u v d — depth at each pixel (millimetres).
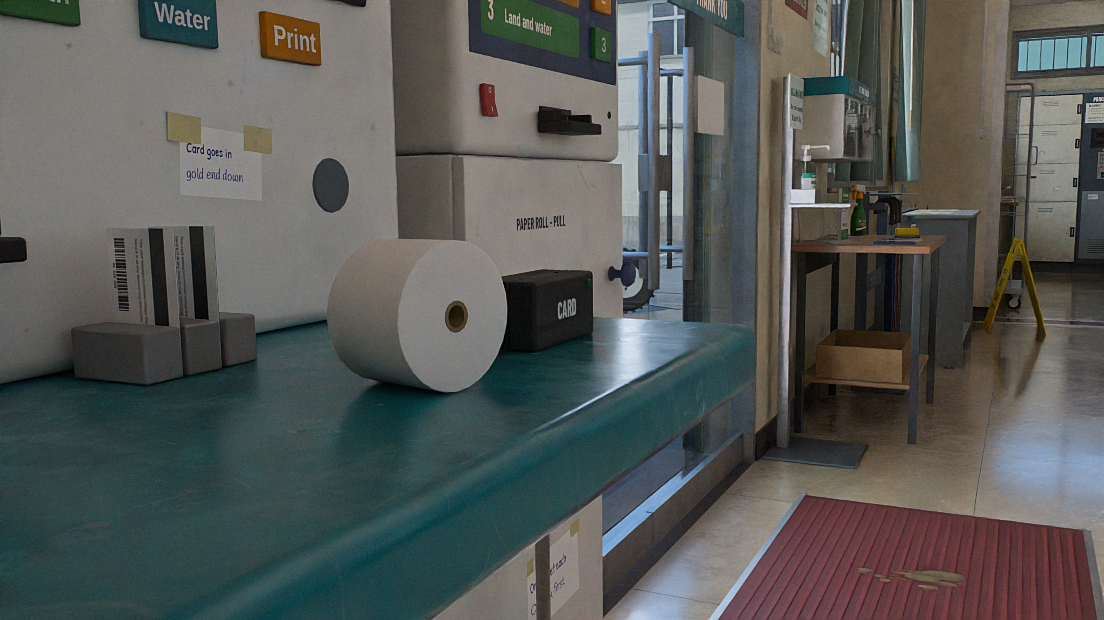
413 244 493
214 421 444
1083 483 3076
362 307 482
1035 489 3023
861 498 2960
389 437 411
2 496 338
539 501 406
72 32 553
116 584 260
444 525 338
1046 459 3348
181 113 627
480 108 968
